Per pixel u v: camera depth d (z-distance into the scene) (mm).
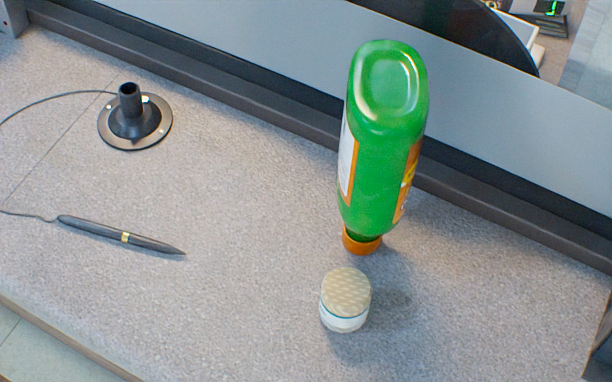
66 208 776
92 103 857
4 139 824
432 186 787
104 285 727
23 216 768
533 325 717
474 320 719
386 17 718
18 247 747
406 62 595
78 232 760
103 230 750
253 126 844
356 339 705
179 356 690
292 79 857
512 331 713
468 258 758
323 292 677
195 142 829
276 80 858
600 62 689
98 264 740
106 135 825
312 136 824
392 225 661
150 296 723
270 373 684
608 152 700
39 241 752
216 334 703
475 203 772
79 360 1734
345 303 670
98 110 851
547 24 948
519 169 781
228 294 727
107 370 1723
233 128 841
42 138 826
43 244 750
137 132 821
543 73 909
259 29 818
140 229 765
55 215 770
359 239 735
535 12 939
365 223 652
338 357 695
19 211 771
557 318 722
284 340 703
